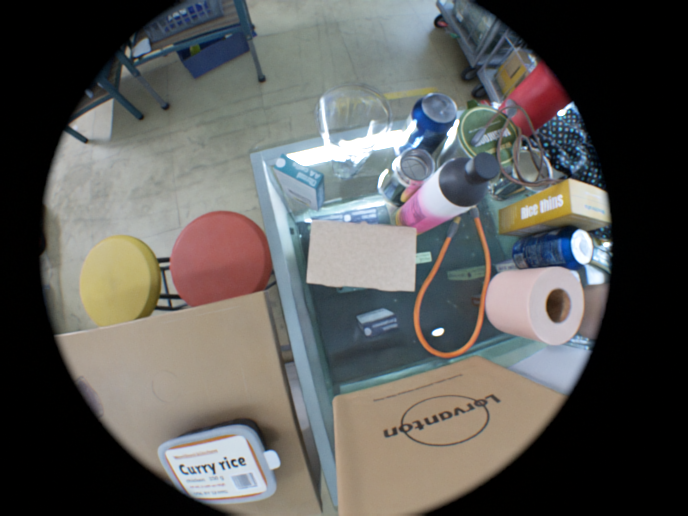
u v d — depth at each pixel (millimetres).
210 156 1390
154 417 367
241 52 1476
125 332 387
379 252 347
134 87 1473
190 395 373
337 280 342
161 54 1075
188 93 1454
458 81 1455
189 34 1066
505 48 1215
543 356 356
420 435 232
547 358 345
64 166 1402
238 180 1368
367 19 1530
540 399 216
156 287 685
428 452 204
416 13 1543
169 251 1315
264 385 376
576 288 295
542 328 288
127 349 383
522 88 311
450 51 1491
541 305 292
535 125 334
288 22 1529
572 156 389
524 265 371
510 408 224
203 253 688
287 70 1468
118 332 387
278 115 1422
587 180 387
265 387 376
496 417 219
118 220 1342
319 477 416
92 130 1434
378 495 168
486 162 203
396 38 1504
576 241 285
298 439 365
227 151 1393
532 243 350
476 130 320
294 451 361
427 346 376
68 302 1275
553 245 306
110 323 660
